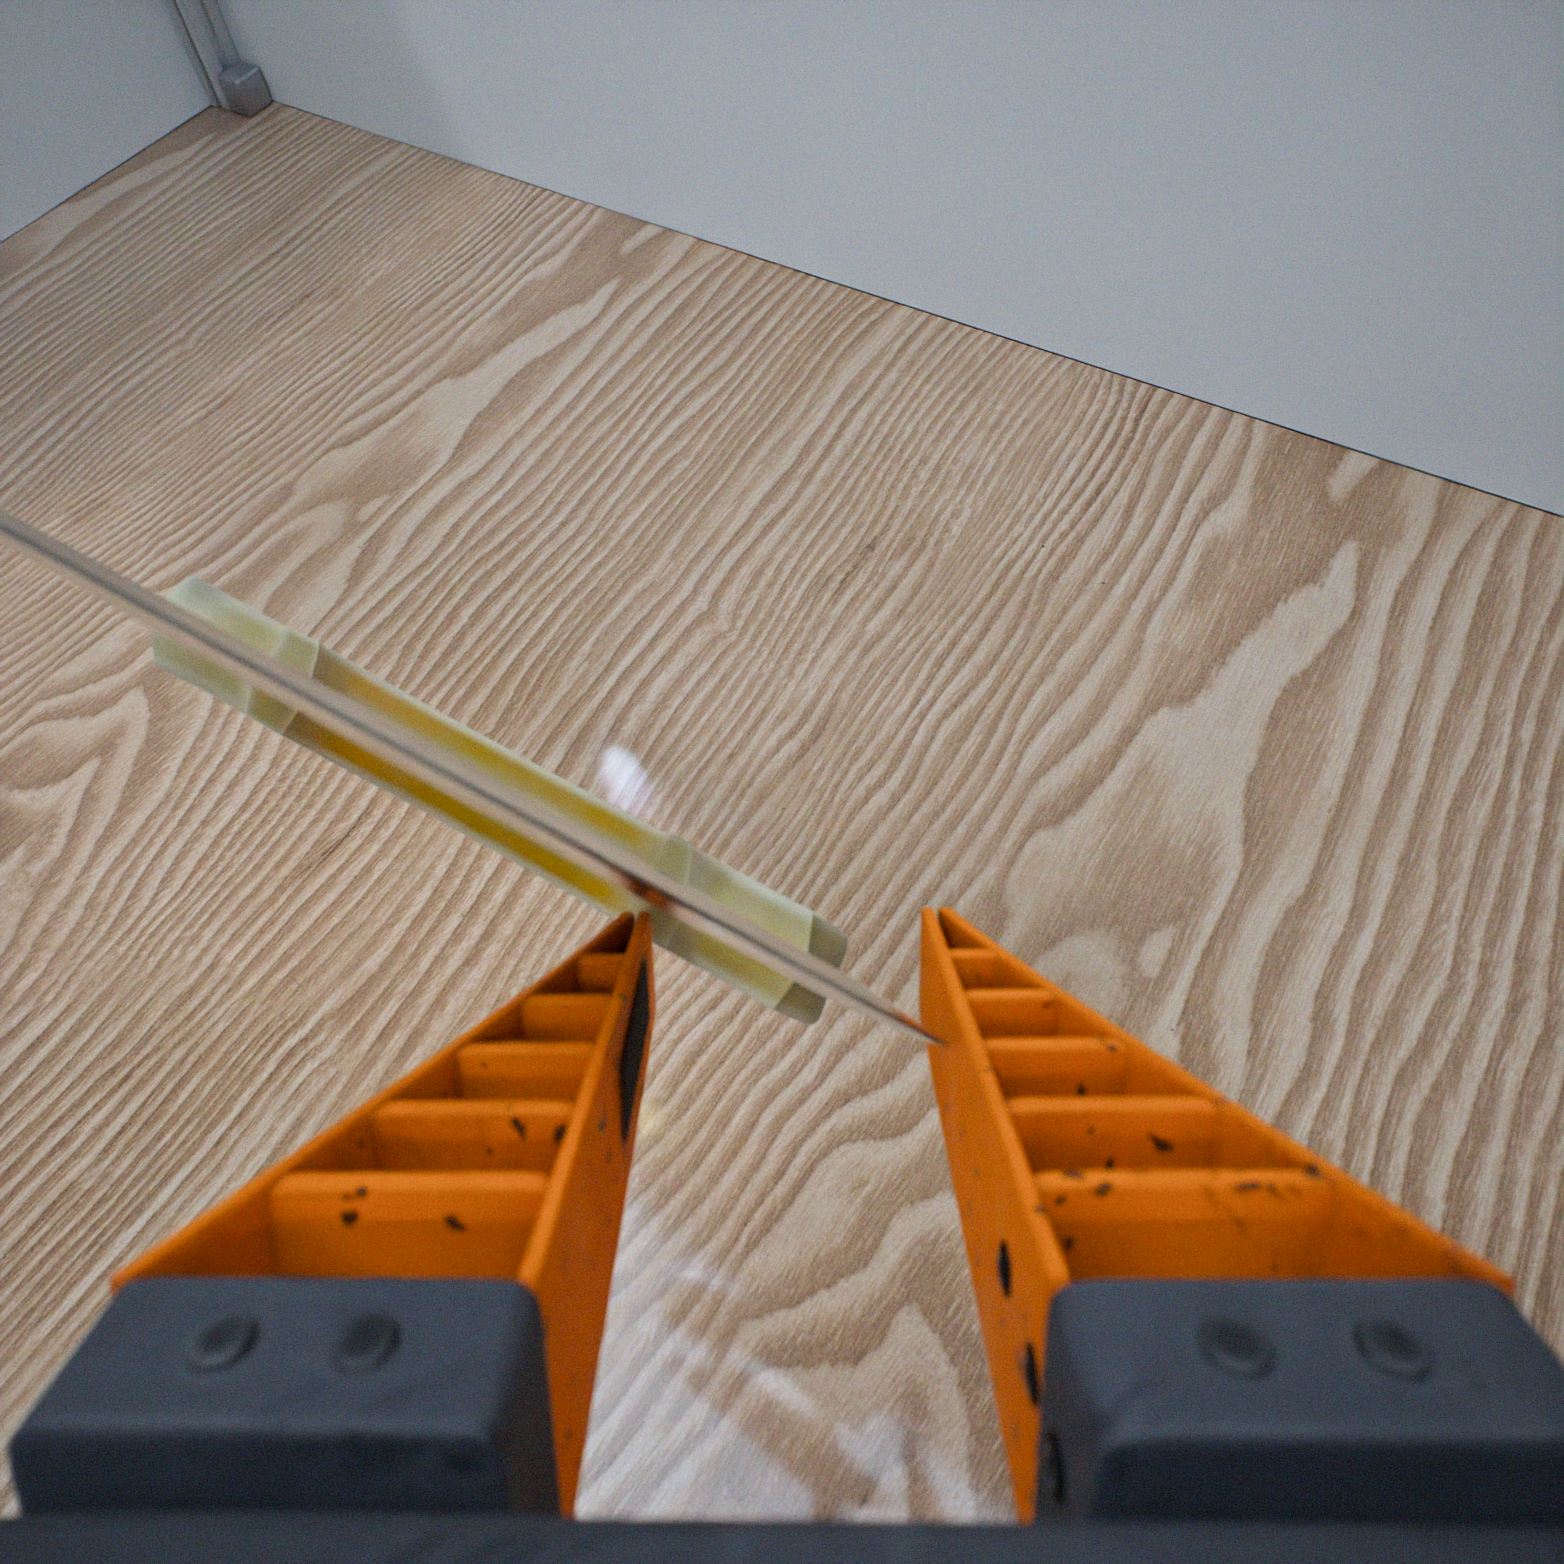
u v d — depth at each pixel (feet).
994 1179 0.317
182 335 2.431
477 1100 0.371
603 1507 1.086
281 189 2.761
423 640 1.798
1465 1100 1.193
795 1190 1.232
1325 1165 0.291
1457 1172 1.154
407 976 1.450
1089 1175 0.291
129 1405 0.228
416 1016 1.416
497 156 2.615
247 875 1.577
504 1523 0.197
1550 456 1.585
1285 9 1.435
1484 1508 0.217
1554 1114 1.174
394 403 2.181
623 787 1.578
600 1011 0.400
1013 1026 0.396
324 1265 0.304
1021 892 1.402
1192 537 1.703
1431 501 1.680
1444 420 1.645
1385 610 1.576
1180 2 1.506
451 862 1.543
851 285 2.191
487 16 2.340
